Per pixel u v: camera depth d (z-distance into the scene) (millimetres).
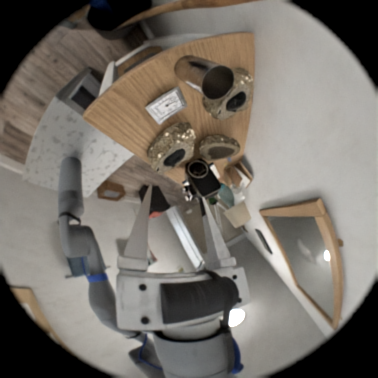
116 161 456
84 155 336
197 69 98
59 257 495
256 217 1045
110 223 1305
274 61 111
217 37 93
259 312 720
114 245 1161
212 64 89
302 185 254
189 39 165
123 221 1547
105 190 1259
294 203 332
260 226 1059
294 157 240
